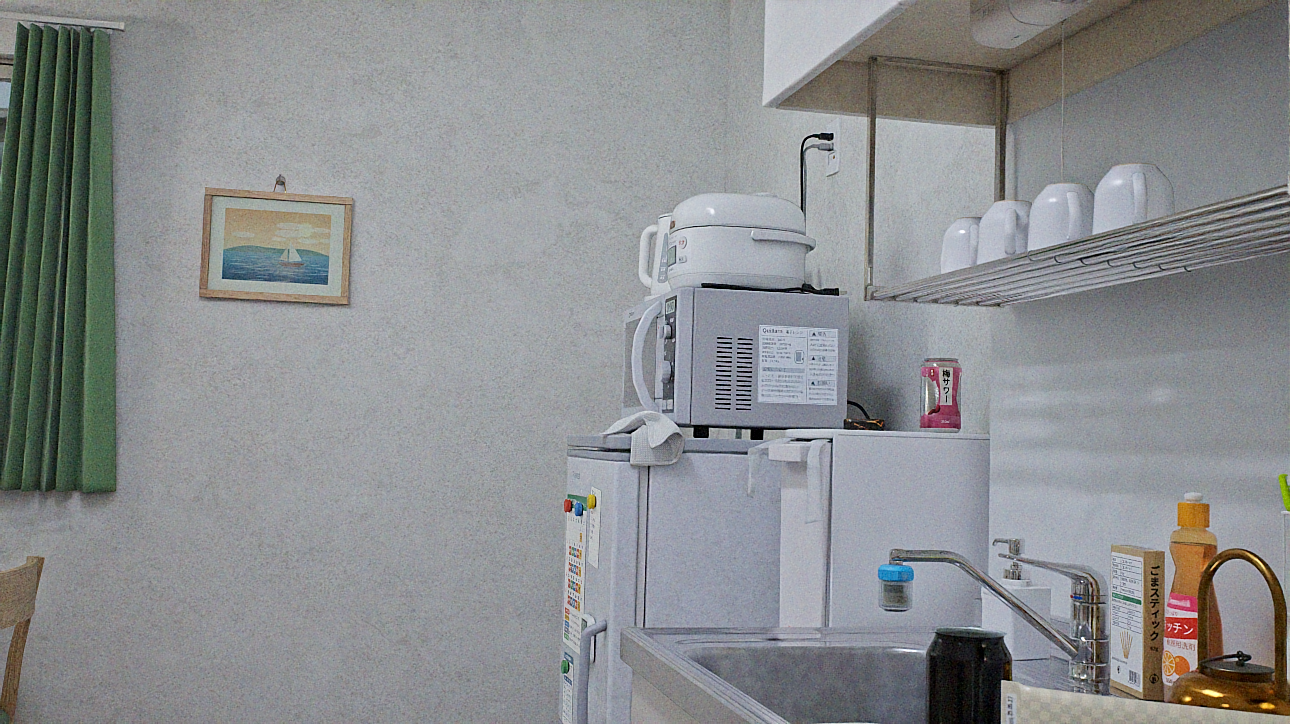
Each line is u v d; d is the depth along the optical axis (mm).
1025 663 1584
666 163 3691
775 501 2260
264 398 3398
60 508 3268
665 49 3711
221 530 3354
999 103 1874
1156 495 1511
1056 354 1736
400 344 3488
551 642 3534
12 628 3226
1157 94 1544
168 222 3369
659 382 2370
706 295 2275
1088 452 1651
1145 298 1549
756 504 2252
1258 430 1348
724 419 2269
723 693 1312
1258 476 1345
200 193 3392
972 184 2247
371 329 3473
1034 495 1774
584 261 3619
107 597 3281
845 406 2322
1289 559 1296
